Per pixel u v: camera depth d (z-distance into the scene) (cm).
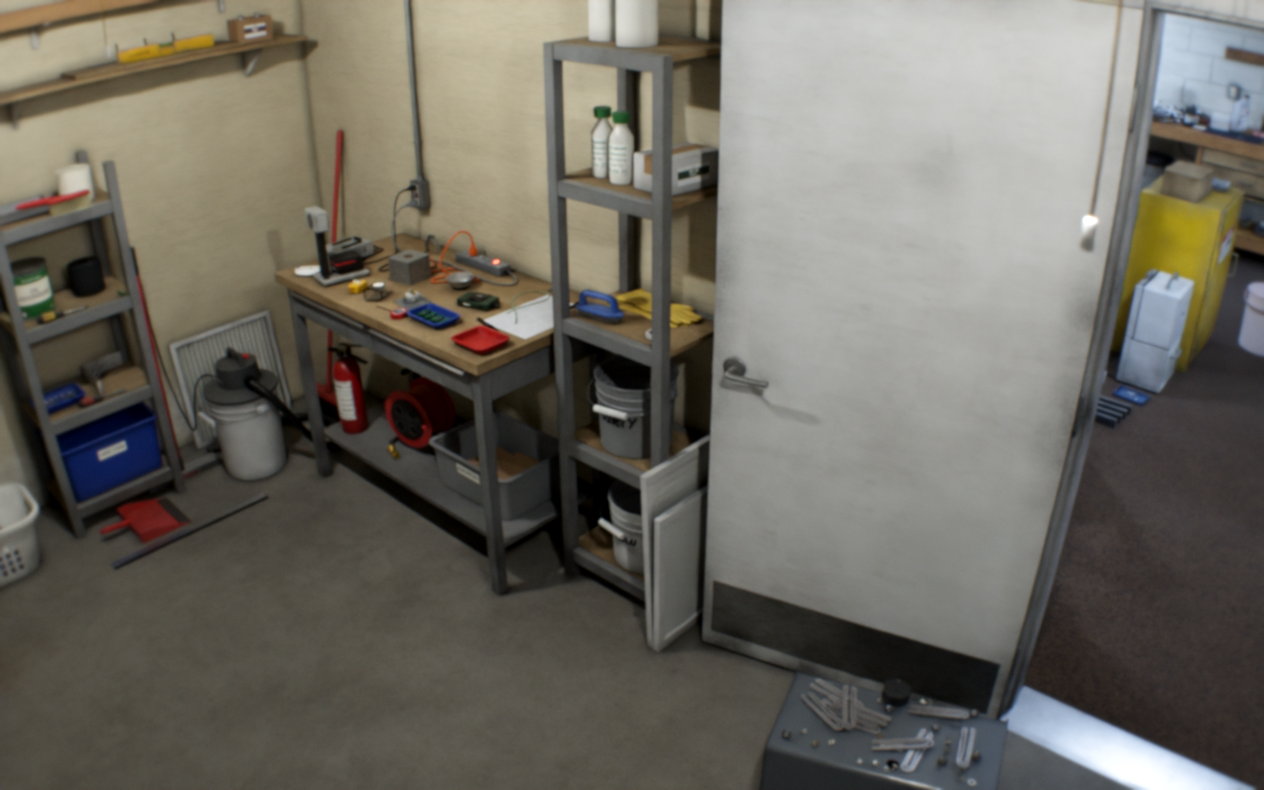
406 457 374.6
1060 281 211.4
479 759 266.5
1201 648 296.7
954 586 256.9
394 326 312.7
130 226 371.6
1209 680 283.0
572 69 303.8
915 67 207.6
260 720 276.5
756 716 281.4
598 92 299.9
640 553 318.9
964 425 237.1
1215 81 647.2
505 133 335.5
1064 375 219.6
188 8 359.8
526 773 262.2
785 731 239.5
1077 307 211.8
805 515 270.7
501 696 289.1
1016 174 206.6
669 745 271.7
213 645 305.2
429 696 288.5
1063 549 349.8
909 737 239.1
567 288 294.0
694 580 312.3
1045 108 197.7
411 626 317.1
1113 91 189.3
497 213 353.4
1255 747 255.1
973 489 242.8
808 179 230.6
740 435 270.1
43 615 313.2
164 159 373.9
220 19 371.9
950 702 273.0
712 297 298.0
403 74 363.2
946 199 216.7
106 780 250.3
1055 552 251.8
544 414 375.8
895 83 211.2
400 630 315.2
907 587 264.3
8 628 305.4
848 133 221.3
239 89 389.1
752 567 287.3
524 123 327.3
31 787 244.1
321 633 312.8
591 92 301.8
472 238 358.6
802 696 252.5
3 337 339.3
